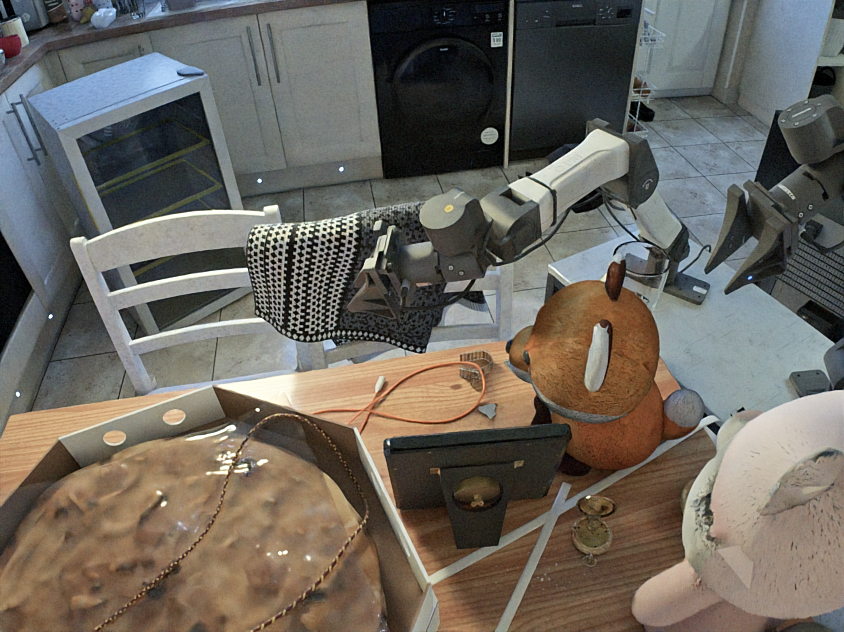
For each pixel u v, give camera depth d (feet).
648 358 2.096
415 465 2.021
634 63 8.566
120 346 3.898
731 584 1.276
